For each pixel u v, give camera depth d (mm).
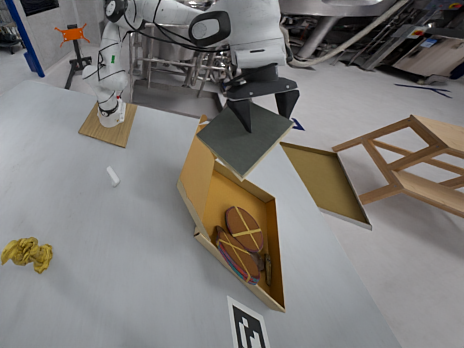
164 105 1691
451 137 862
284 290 406
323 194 968
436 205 870
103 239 500
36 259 408
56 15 2724
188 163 488
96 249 482
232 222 497
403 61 2109
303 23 2481
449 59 1841
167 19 522
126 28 689
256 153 285
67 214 556
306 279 419
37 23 2352
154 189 609
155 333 365
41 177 664
